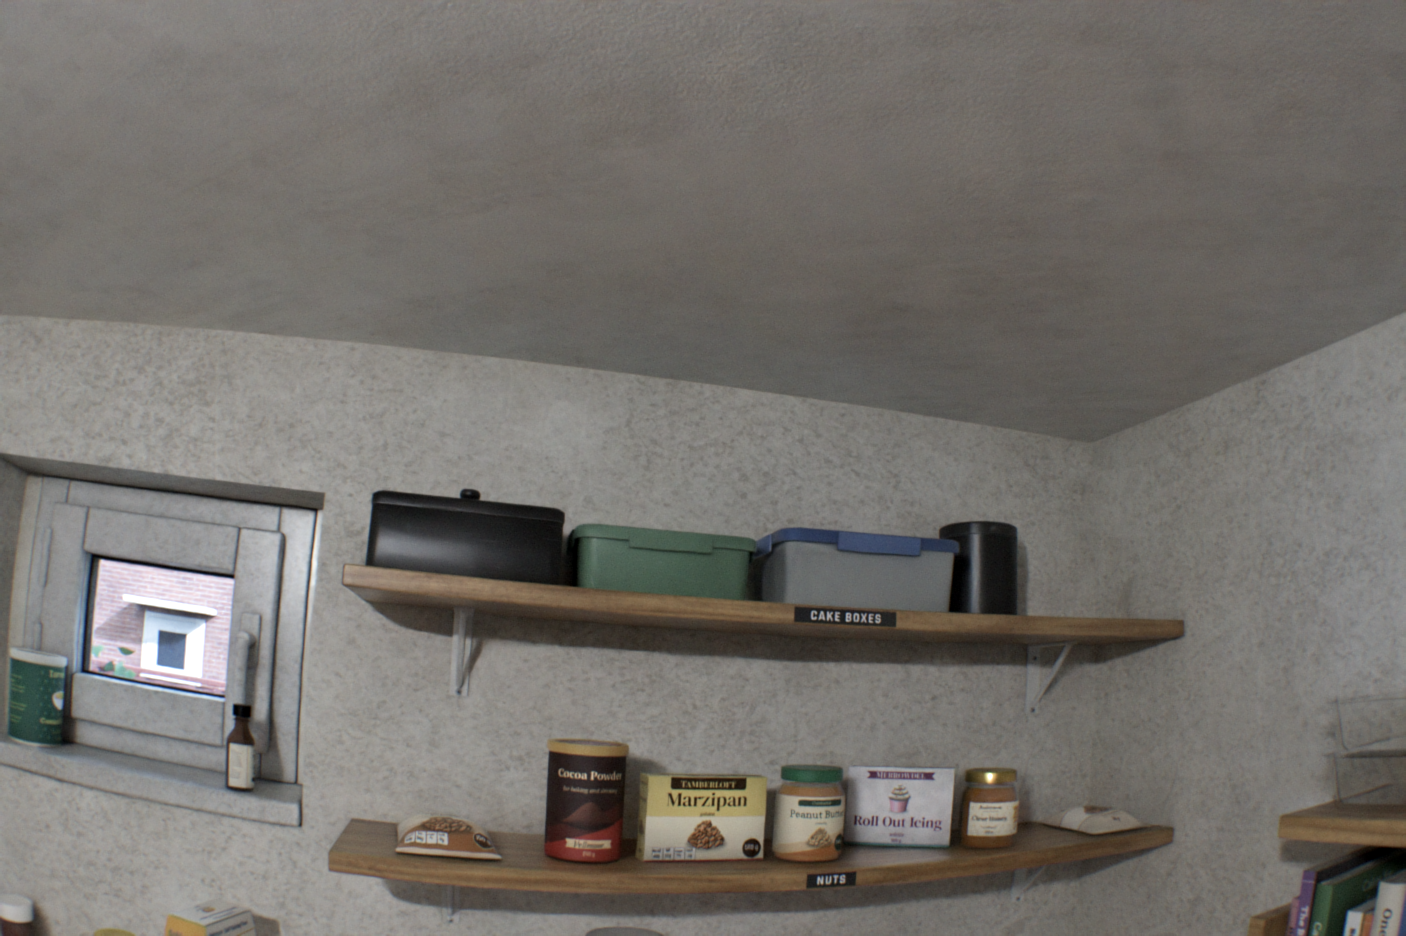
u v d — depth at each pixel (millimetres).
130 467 936
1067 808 1074
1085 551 1242
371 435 1024
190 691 1025
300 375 1015
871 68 512
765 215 714
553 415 1085
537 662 1020
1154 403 1080
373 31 484
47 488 1006
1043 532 1228
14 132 529
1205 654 983
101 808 840
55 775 816
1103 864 1093
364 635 975
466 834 825
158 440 952
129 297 887
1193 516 1041
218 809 869
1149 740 1060
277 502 1089
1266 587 894
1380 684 694
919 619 932
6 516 942
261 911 870
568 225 747
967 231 707
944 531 1112
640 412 1113
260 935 862
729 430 1137
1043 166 595
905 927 1058
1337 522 791
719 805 899
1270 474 907
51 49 441
